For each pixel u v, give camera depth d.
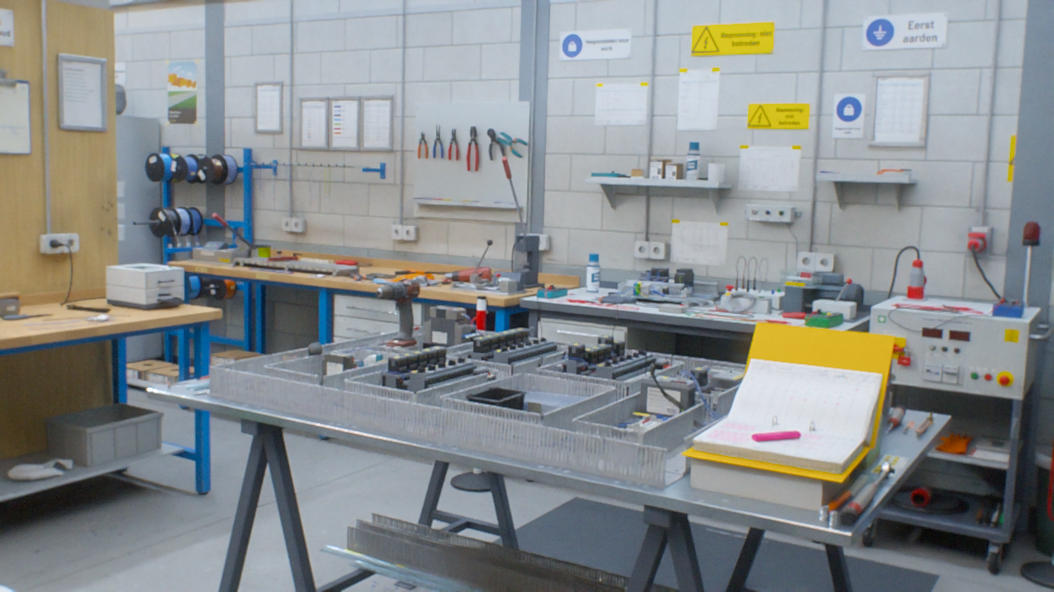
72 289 4.663
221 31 6.696
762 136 4.857
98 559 3.805
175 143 7.034
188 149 6.970
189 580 3.641
